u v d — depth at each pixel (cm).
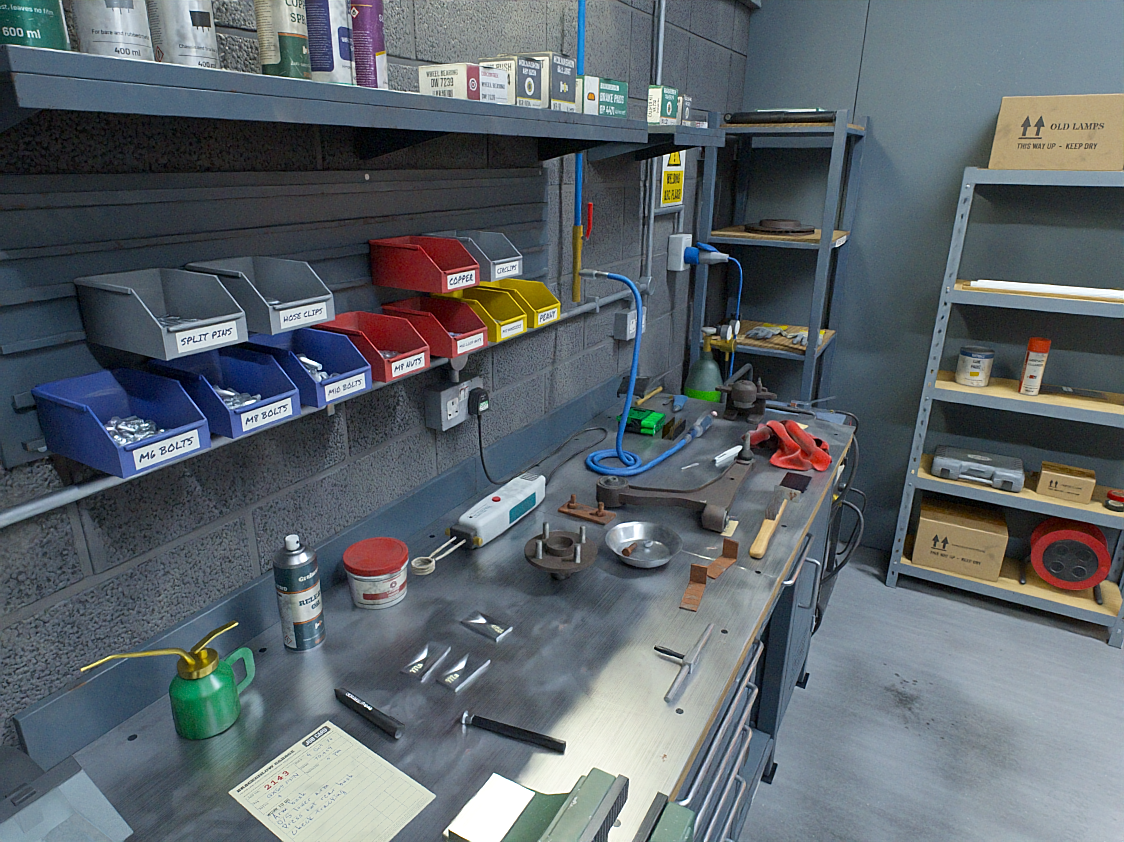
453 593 128.5
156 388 86.8
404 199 130.1
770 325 293.2
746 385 209.5
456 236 142.4
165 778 89.8
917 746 212.3
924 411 291.7
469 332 126.0
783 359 315.5
